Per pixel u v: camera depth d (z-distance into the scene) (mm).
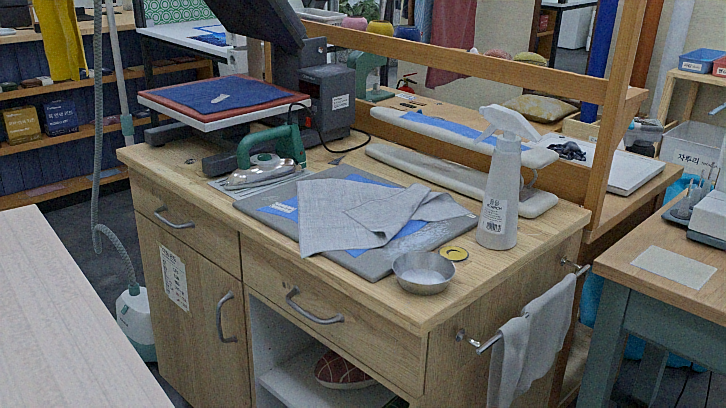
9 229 1088
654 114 3047
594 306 2274
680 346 1334
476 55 1484
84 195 3265
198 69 3632
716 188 1532
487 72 1476
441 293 1033
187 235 1503
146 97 1545
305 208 1285
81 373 757
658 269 1351
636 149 2062
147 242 1697
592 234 1387
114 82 3320
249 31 1610
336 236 1177
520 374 1125
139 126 3506
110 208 3217
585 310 2327
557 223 1280
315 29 1863
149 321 2058
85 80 3056
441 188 1430
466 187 1384
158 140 1618
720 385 2096
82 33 2967
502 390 1109
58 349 797
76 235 2945
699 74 2650
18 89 2895
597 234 1411
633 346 2175
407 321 977
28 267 976
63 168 3269
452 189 1408
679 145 2765
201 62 3490
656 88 3019
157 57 3451
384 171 1516
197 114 1409
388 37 1666
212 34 2913
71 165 3295
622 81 1232
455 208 1302
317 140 1648
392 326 1040
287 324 1502
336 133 1692
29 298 899
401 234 1192
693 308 1255
